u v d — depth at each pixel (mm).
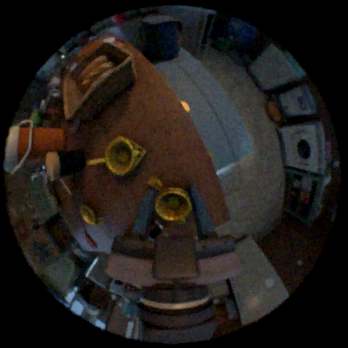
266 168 940
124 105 177
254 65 378
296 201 889
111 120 185
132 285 250
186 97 431
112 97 162
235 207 1067
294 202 959
